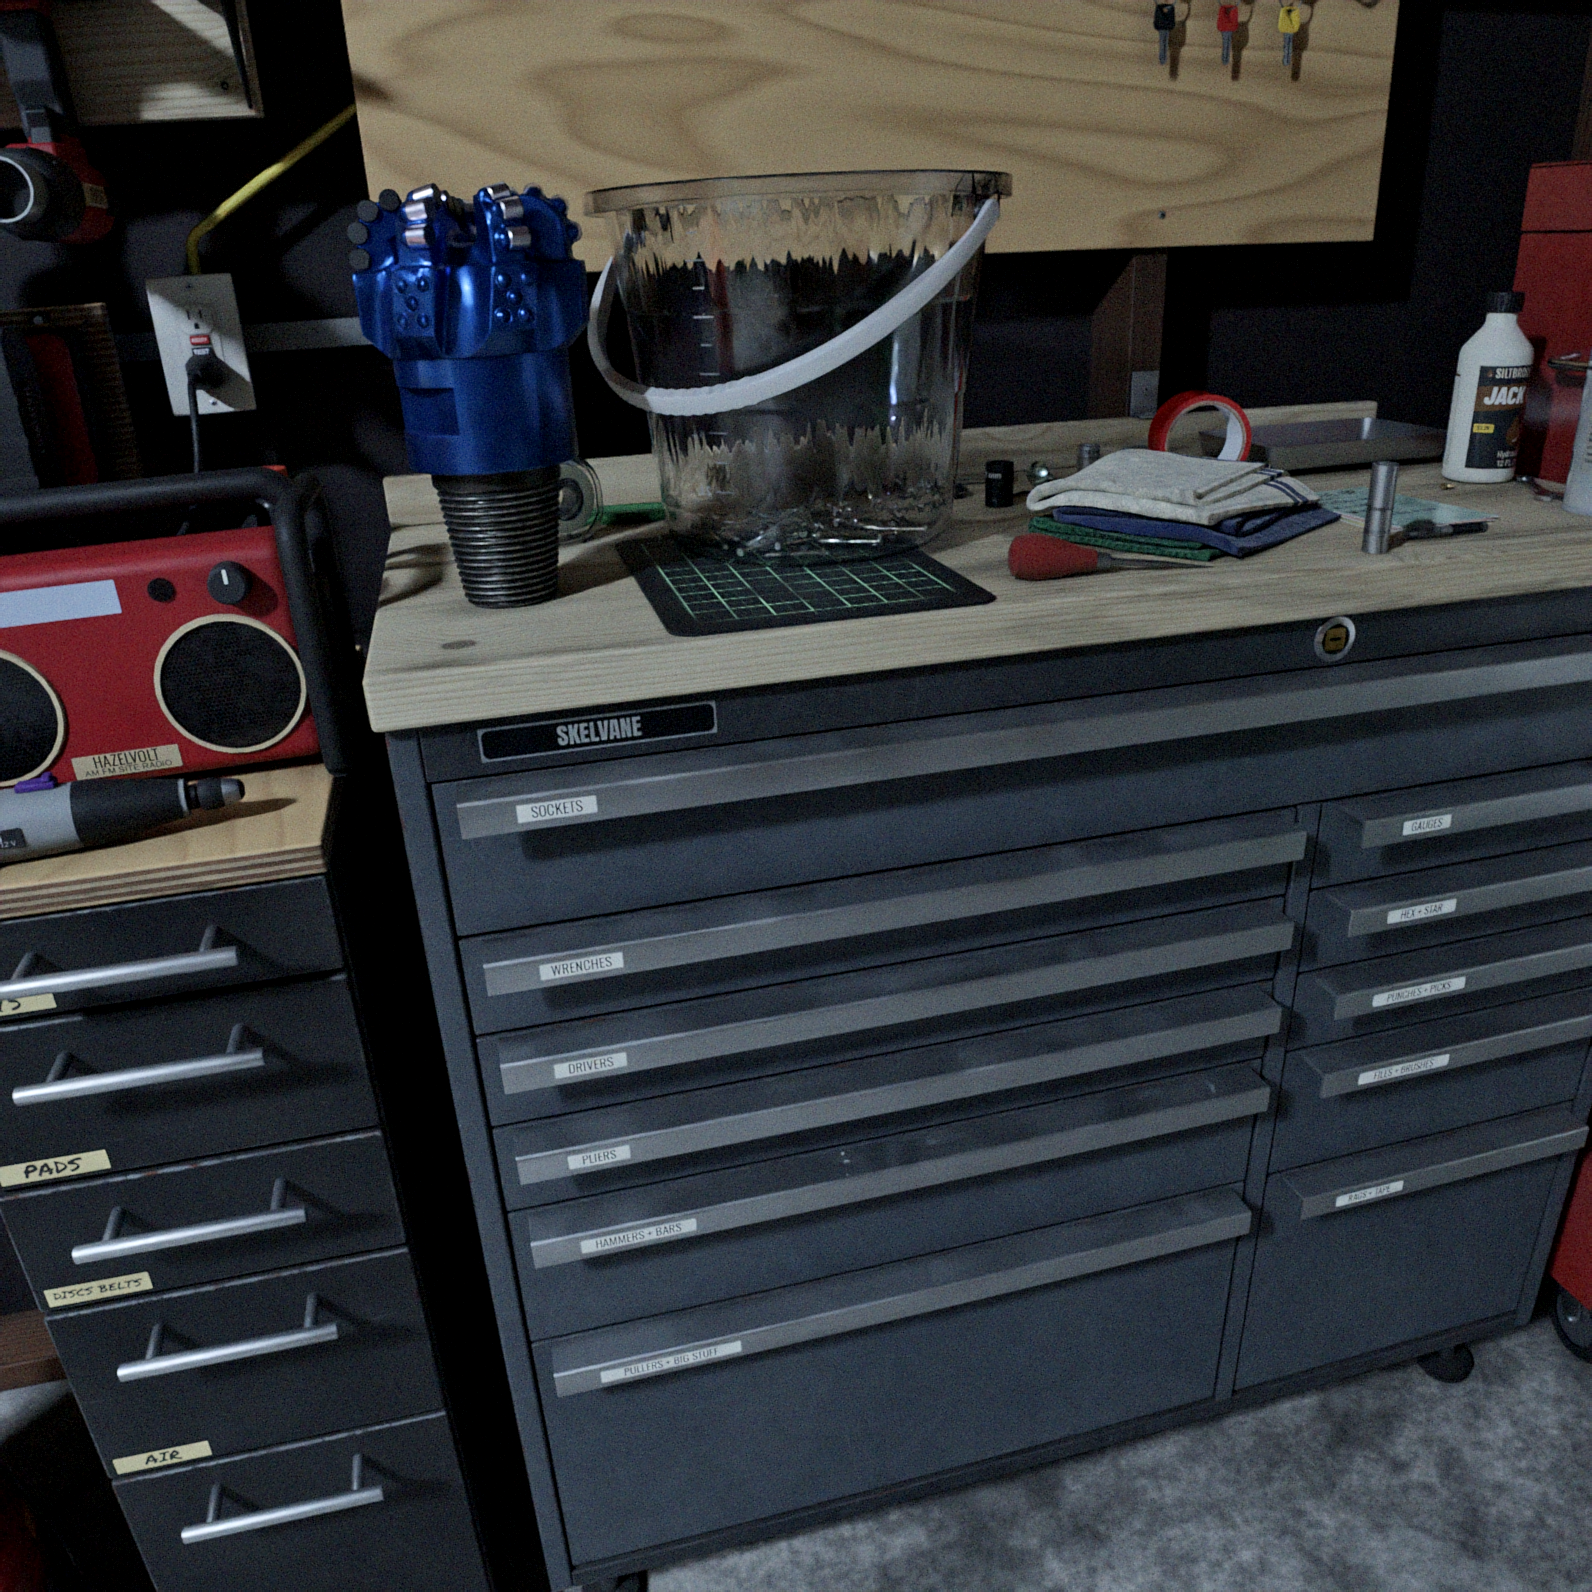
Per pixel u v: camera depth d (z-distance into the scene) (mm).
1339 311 1423
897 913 866
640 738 803
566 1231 909
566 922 847
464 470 802
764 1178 953
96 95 969
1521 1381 1359
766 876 868
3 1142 818
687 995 889
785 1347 1048
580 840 823
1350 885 1009
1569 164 1126
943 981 907
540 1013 865
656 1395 1033
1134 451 1065
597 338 929
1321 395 1458
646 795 785
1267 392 1439
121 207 1092
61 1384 1438
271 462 1205
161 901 783
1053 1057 953
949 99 1137
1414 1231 1203
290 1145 876
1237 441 1159
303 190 1123
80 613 815
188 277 1047
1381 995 1017
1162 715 858
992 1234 1057
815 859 873
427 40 1018
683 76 1076
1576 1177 1278
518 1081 842
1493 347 1098
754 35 1077
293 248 1139
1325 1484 1259
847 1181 949
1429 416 1505
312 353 1177
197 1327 912
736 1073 926
